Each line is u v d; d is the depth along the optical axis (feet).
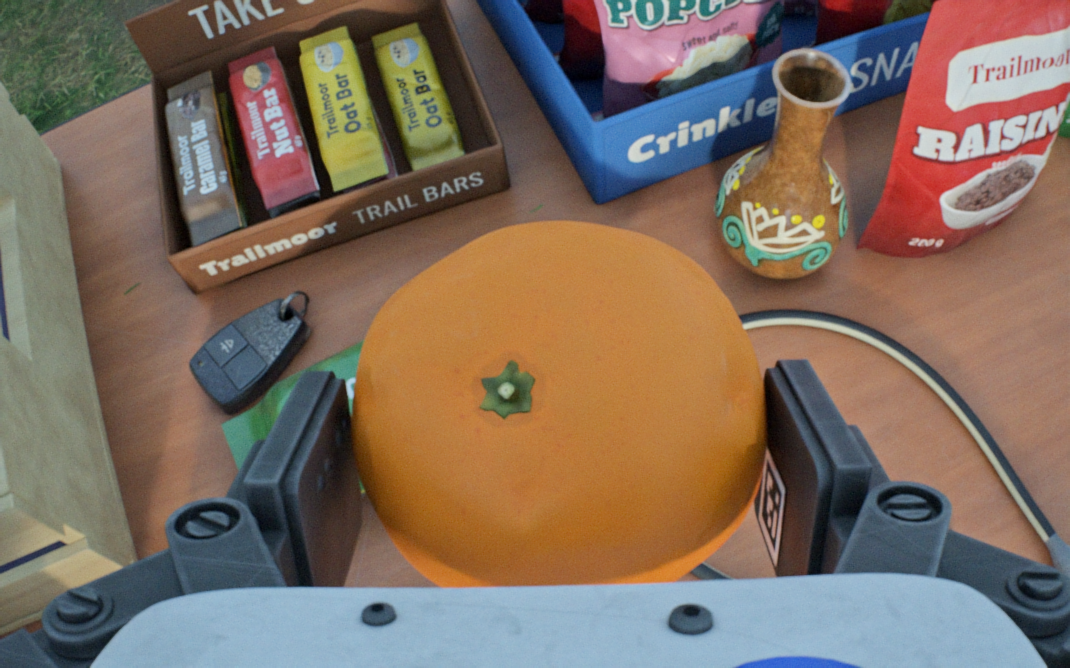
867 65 1.625
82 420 1.483
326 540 0.466
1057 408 1.445
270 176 1.627
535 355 0.464
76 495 1.327
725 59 1.546
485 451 0.458
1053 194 1.631
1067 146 1.679
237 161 1.745
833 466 0.410
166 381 1.613
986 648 0.262
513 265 0.487
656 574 0.470
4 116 1.582
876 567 0.347
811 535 0.423
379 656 0.273
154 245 1.748
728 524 0.476
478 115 1.794
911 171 1.390
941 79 1.204
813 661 0.260
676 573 0.480
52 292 1.565
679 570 0.479
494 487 0.452
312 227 1.630
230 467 1.531
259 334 1.592
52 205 1.730
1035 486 1.392
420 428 0.467
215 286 1.684
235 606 0.303
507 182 1.702
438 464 0.461
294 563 0.428
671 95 1.504
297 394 0.492
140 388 1.612
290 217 1.587
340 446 0.508
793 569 0.456
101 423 1.572
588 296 0.471
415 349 0.476
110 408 1.600
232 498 0.445
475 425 0.463
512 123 1.794
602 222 1.677
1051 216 1.610
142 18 1.642
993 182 1.389
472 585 0.470
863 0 1.552
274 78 1.717
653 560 0.461
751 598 0.300
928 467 1.428
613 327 0.462
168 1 5.633
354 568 1.440
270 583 0.352
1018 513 1.376
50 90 5.401
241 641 0.282
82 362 1.594
